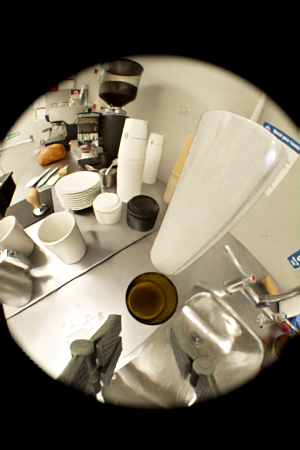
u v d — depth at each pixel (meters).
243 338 0.187
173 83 0.232
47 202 0.287
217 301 0.225
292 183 0.172
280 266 0.282
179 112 0.314
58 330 0.114
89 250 0.237
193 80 0.185
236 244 0.375
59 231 0.199
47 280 0.163
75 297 0.165
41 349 0.075
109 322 0.068
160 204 0.414
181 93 0.250
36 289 0.141
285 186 0.195
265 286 0.253
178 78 0.205
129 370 0.166
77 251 0.193
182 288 0.230
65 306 0.147
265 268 0.341
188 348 0.052
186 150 0.277
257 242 0.344
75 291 0.172
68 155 0.646
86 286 0.186
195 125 0.311
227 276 0.273
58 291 0.159
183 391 0.129
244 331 0.181
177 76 0.199
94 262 0.222
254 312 0.205
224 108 0.203
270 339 0.143
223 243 0.359
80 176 0.316
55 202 0.303
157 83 0.264
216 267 0.286
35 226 0.226
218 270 0.281
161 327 0.168
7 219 0.126
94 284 0.193
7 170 0.805
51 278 0.169
